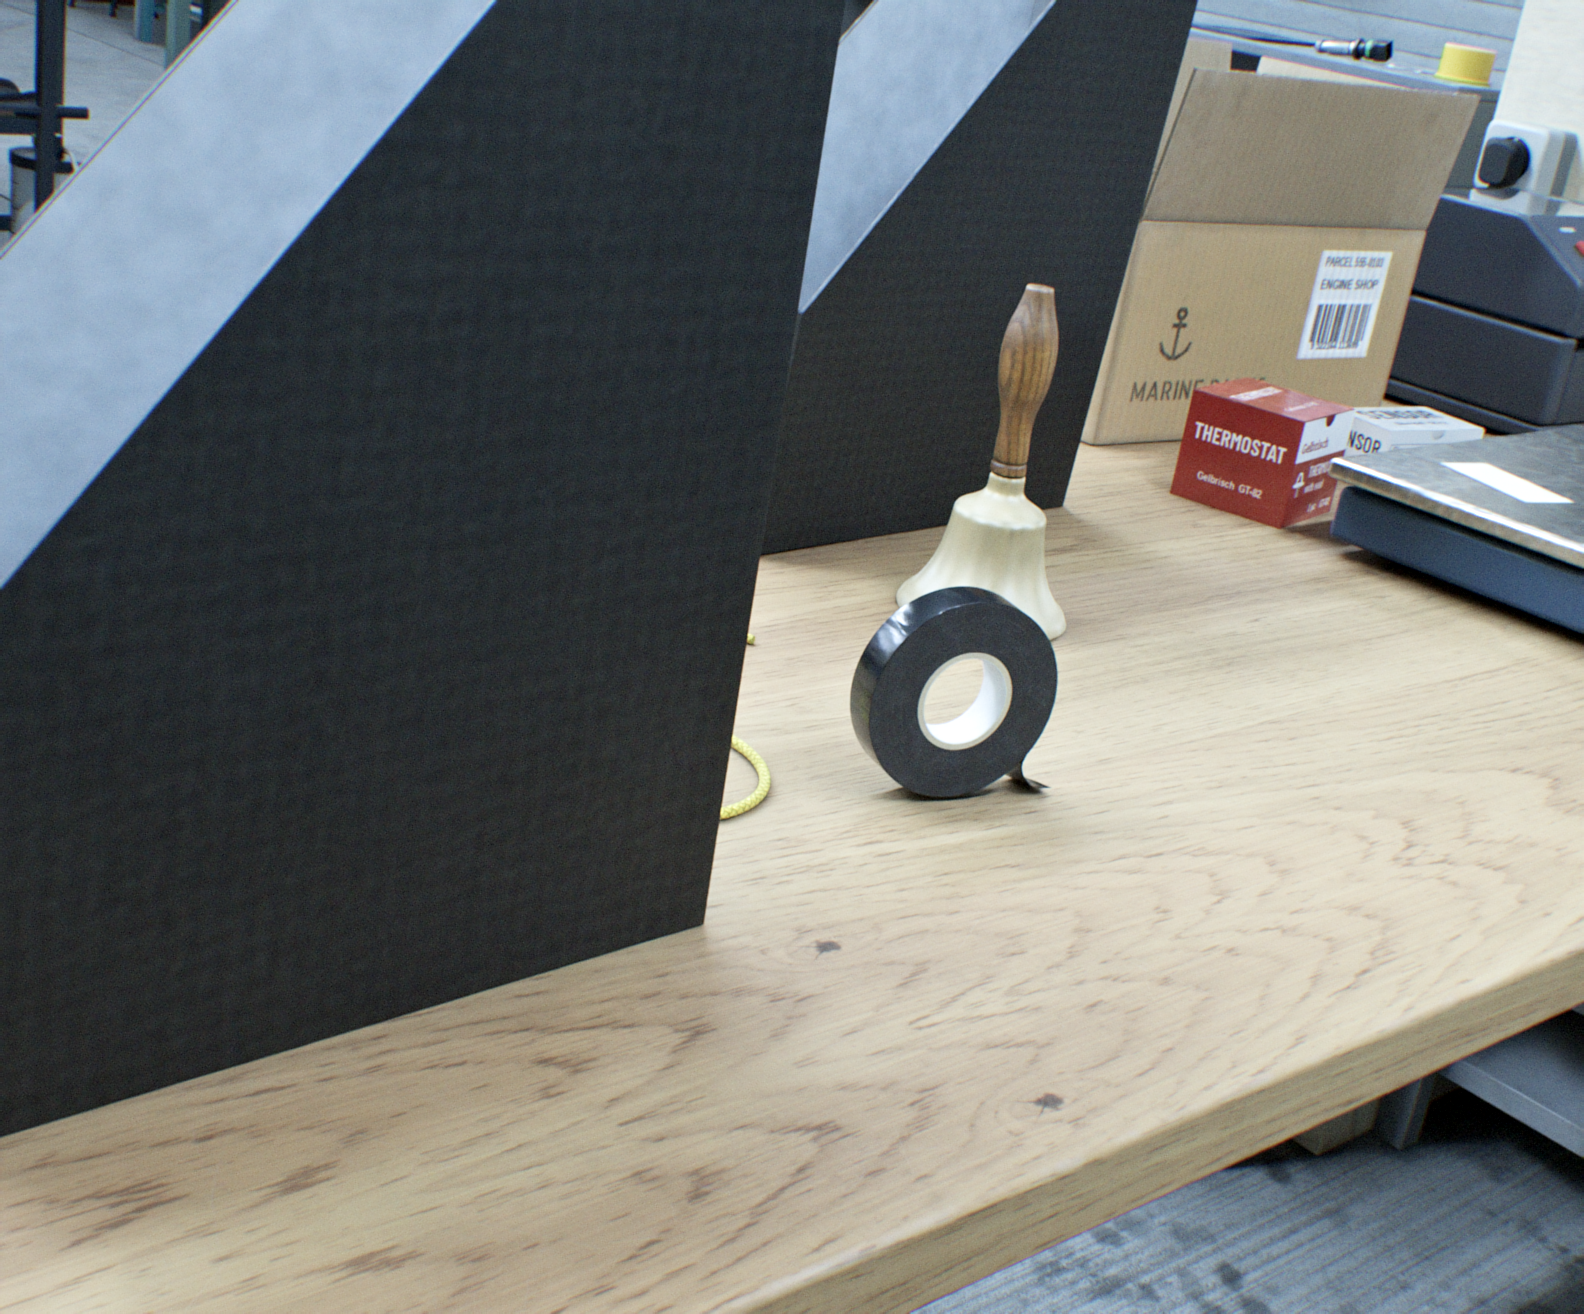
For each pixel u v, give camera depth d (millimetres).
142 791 503
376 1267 488
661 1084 578
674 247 557
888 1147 567
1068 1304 1965
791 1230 526
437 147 497
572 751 599
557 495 561
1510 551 1115
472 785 577
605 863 625
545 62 509
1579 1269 2149
